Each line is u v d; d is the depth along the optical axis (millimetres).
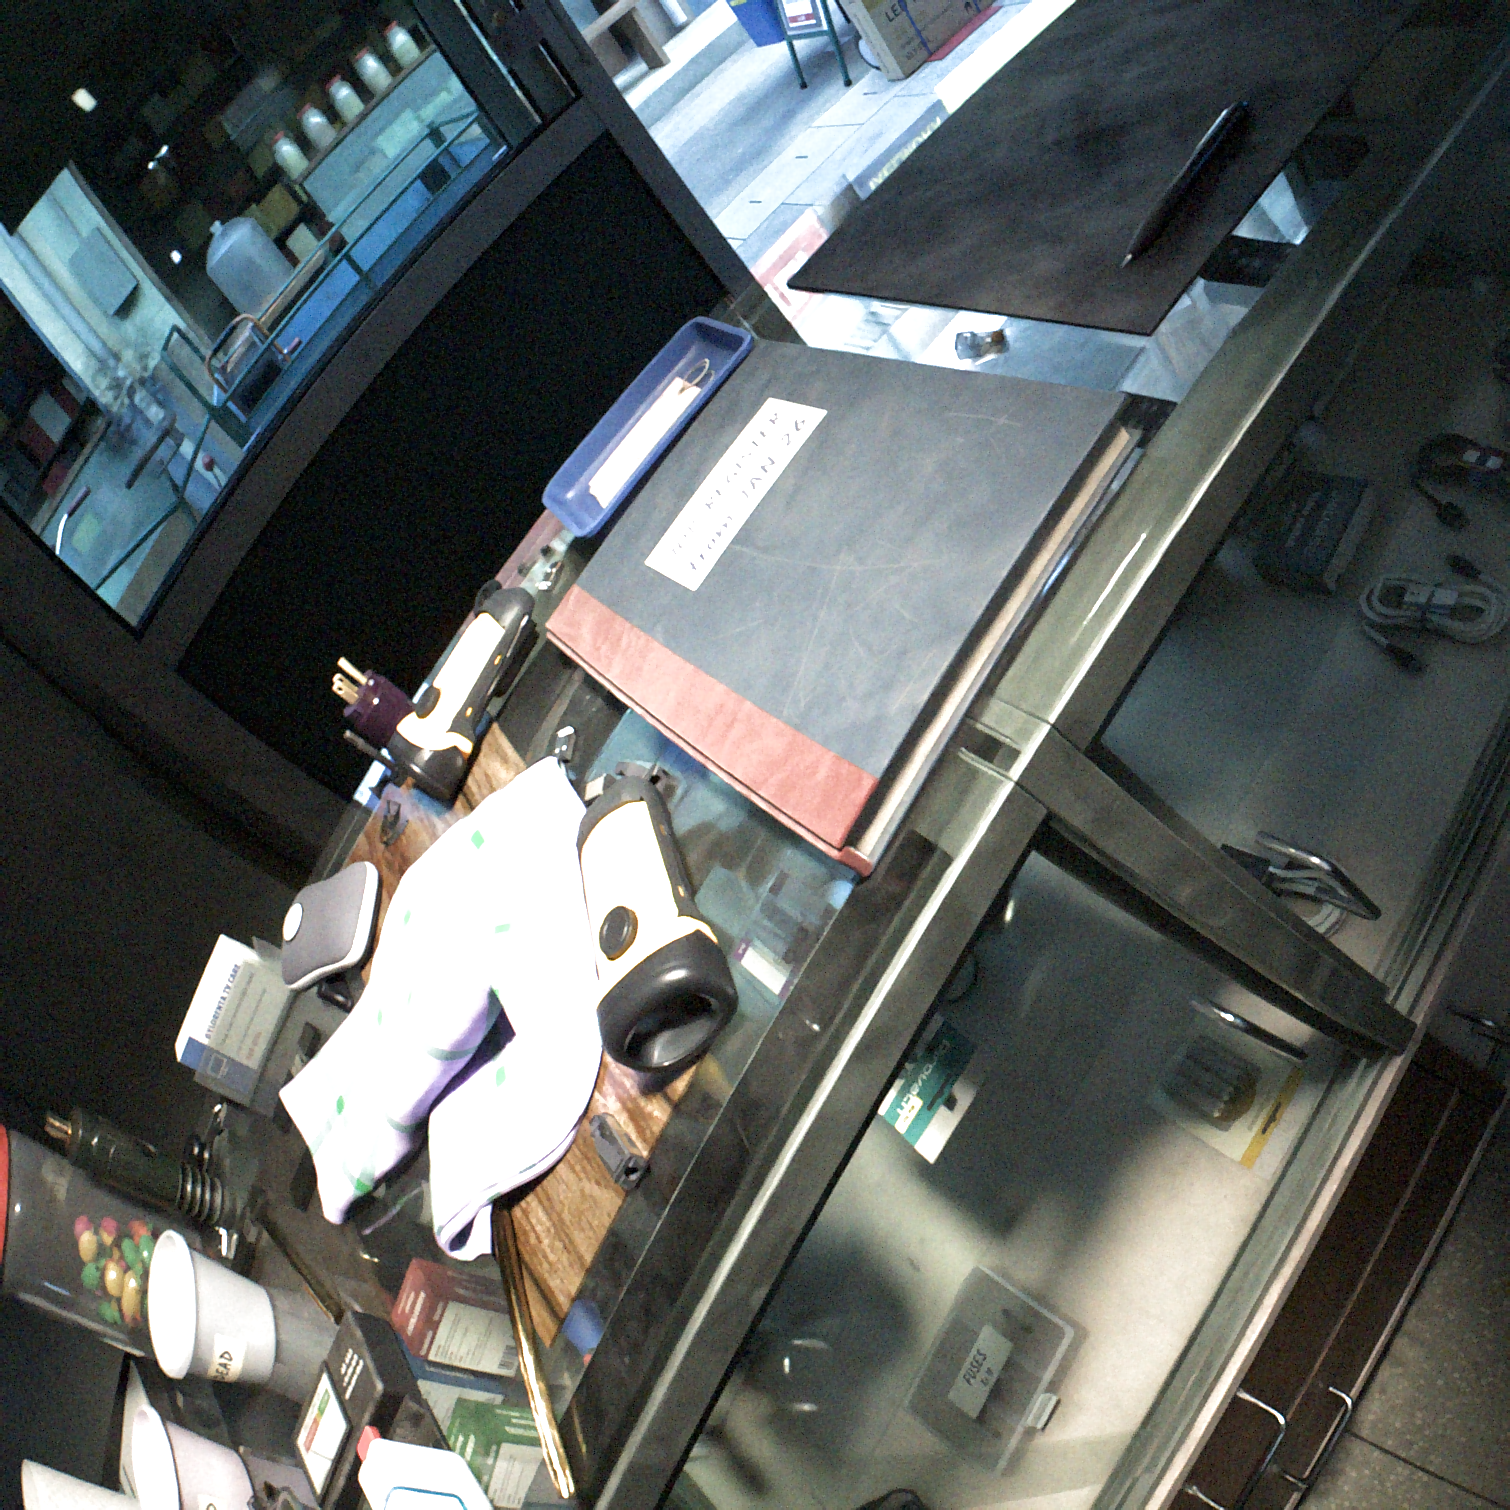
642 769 384
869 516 429
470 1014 281
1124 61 698
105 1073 590
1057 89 700
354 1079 300
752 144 3594
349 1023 319
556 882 350
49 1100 471
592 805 346
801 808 337
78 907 616
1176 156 588
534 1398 201
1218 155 575
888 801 348
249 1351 184
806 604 405
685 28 5104
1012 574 394
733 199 3278
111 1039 618
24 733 571
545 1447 188
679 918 307
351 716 416
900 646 376
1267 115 590
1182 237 531
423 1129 280
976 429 446
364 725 421
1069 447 422
